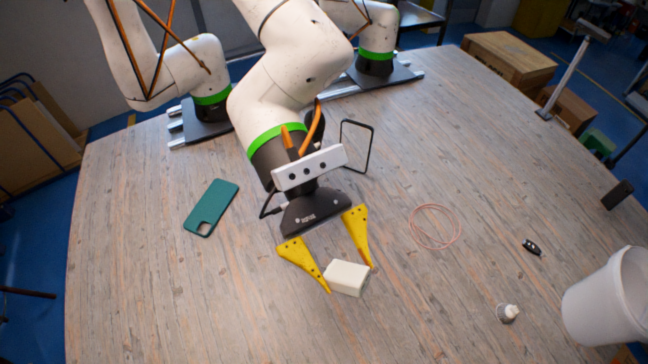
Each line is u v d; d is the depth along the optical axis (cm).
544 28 344.9
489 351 44.5
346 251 59.2
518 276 53.7
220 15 232.4
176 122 83.9
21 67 147.1
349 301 52.5
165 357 44.3
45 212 158.5
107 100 211.1
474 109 90.7
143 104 61.5
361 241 38.4
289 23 33.7
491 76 106.5
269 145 37.5
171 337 46.9
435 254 58.2
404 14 192.9
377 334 48.3
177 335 47.2
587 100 249.6
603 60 341.1
